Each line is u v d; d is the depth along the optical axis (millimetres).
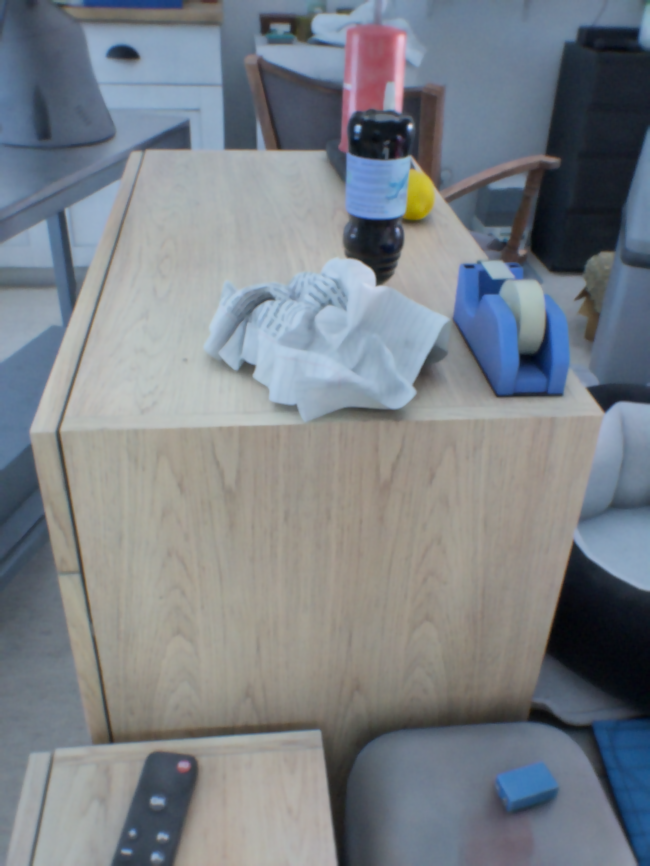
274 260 856
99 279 802
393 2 2884
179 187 1064
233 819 650
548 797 679
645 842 778
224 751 702
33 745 1342
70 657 1500
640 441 1095
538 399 627
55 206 1341
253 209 997
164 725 752
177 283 796
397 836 664
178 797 646
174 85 2564
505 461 626
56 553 631
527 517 660
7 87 1486
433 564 677
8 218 1230
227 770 687
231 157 1198
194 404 605
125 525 621
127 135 1609
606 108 2826
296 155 1219
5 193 1272
